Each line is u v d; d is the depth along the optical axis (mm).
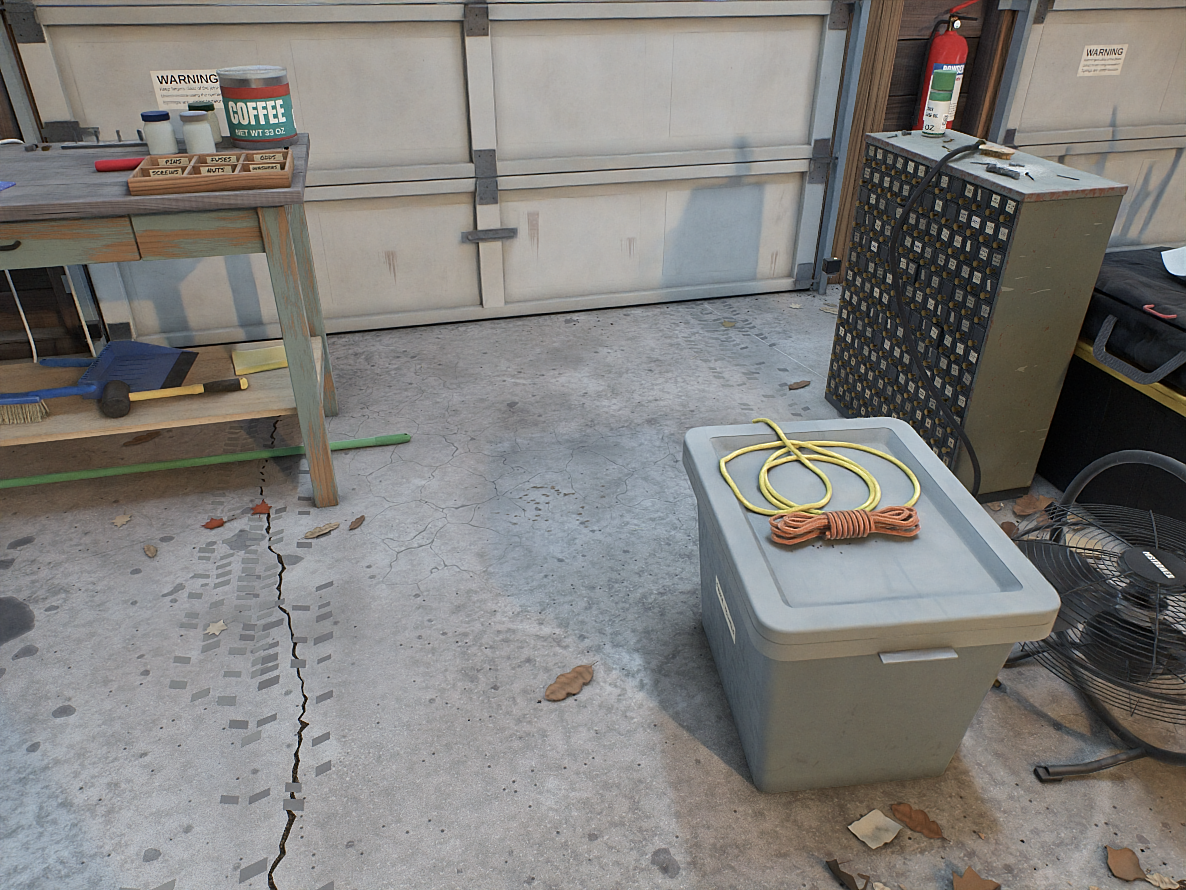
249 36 2584
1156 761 1506
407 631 1772
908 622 1176
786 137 3179
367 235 2962
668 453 2389
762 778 1417
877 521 1363
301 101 2705
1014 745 1532
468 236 3000
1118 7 3225
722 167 3134
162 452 2377
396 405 2623
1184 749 1529
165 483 2243
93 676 1661
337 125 2766
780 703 1296
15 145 2070
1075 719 1584
